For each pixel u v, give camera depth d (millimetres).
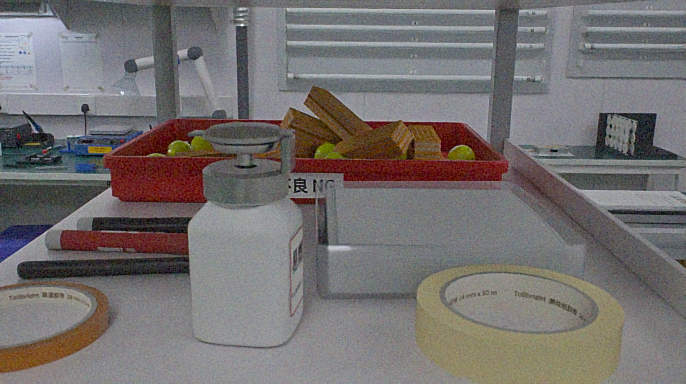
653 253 432
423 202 513
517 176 748
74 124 3281
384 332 369
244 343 348
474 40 3148
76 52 3193
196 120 838
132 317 384
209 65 3202
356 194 535
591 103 3228
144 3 705
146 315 387
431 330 336
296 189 614
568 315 375
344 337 363
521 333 317
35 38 3180
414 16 3124
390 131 631
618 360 335
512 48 821
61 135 3296
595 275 456
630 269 466
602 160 2927
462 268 399
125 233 488
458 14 3077
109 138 2902
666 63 3166
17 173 2553
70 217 575
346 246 413
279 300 343
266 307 341
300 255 367
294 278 355
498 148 853
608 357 320
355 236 430
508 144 824
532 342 308
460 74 3188
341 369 329
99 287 427
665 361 341
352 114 745
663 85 3203
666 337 368
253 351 346
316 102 761
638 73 3178
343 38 3152
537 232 443
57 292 401
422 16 3123
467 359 319
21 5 2968
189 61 3199
